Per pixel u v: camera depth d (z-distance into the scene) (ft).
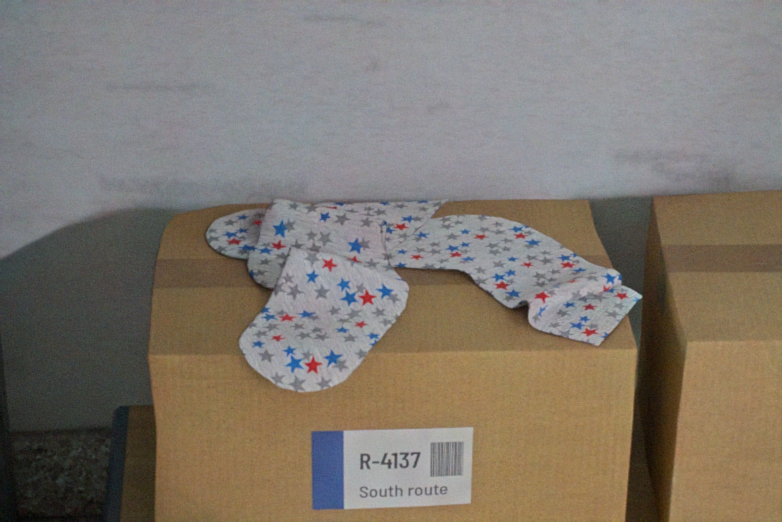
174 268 5.523
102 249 6.290
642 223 6.400
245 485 5.329
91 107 6.073
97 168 6.165
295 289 5.359
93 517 6.674
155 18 5.963
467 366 5.207
